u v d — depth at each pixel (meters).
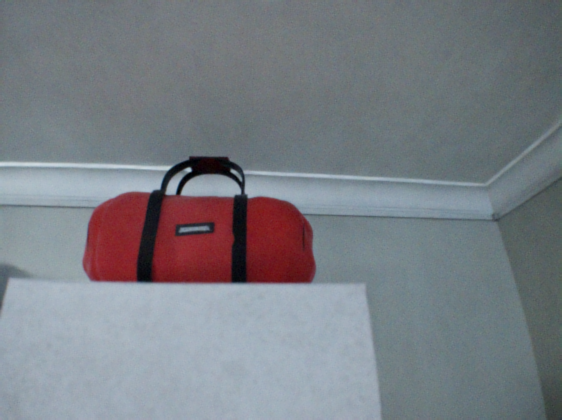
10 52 0.603
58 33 0.583
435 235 1.148
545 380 0.941
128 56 0.650
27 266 0.901
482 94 0.775
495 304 1.063
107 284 0.420
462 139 0.939
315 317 0.441
